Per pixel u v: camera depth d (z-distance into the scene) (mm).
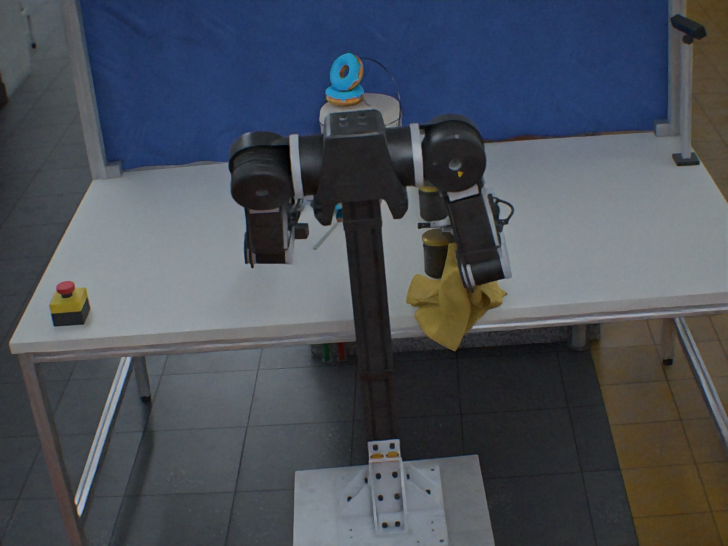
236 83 3132
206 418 3428
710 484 2969
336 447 3255
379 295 2022
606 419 3264
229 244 2766
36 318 2523
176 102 3150
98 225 2926
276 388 3542
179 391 3567
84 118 3111
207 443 3317
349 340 2447
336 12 3046
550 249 2613
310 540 2189
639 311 2419
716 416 2860
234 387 3564
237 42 3083
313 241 2743
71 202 4929
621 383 3414
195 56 3094
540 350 3610
